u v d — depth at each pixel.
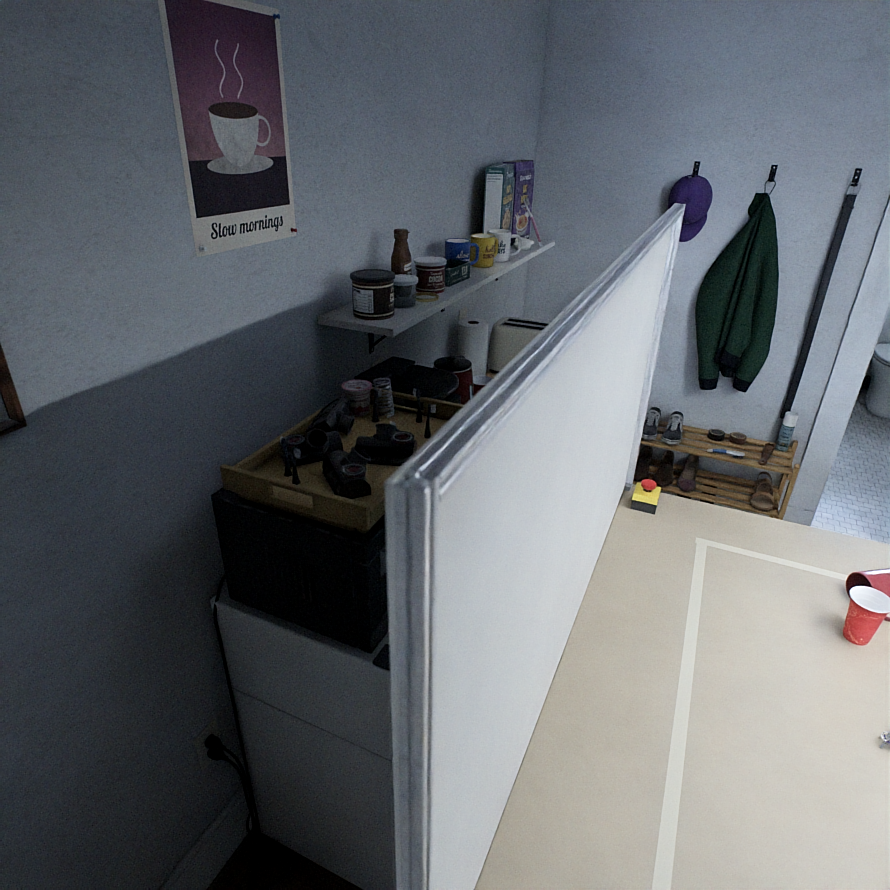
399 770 0.470
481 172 2.244
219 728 1.536
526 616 0.824
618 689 1.222
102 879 1.283
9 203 0.845
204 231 1.157
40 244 0.894
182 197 1.098
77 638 1.098
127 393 1.082
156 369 1.128
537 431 0.654
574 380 0.783
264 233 1.303
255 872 1.645
